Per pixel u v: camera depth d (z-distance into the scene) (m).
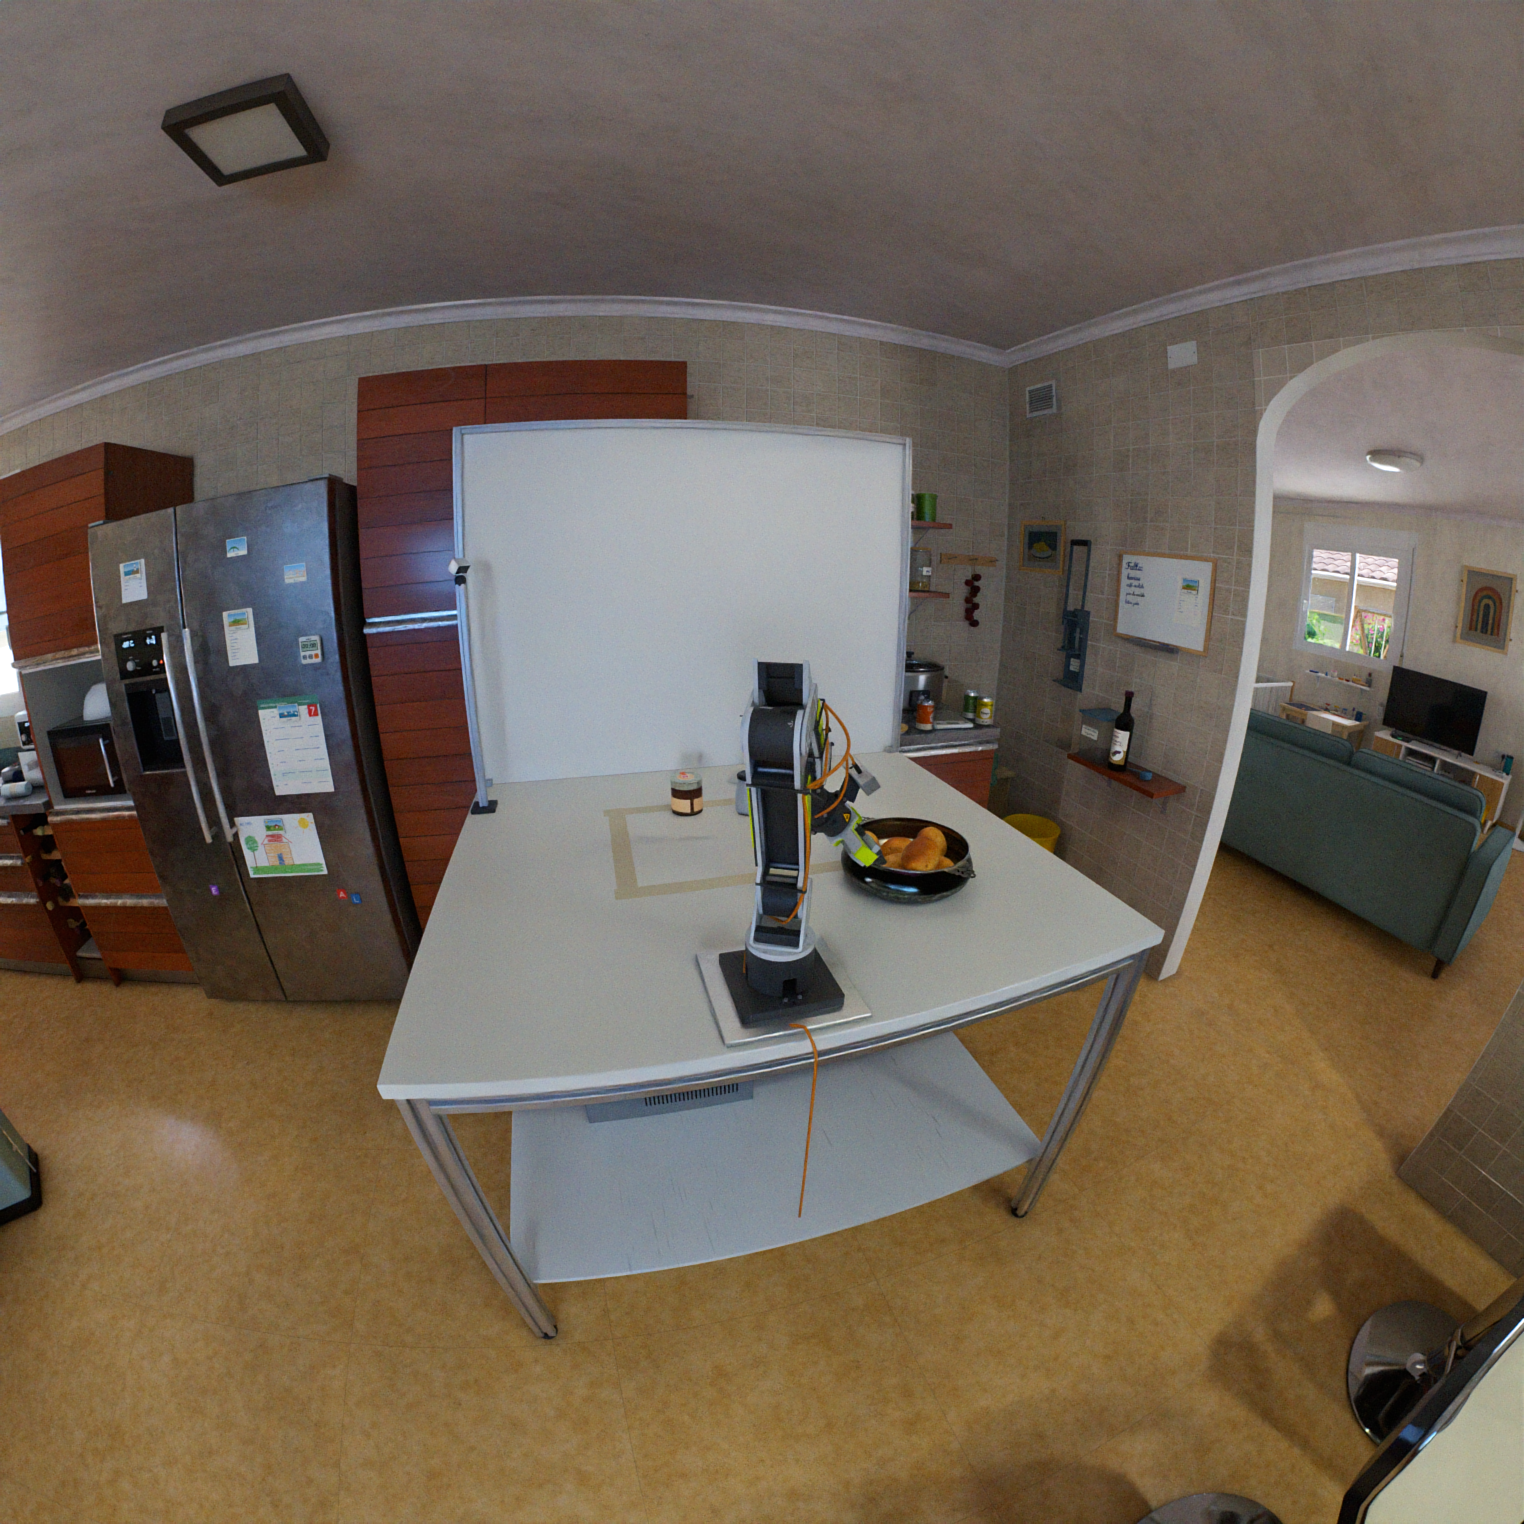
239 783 1.494
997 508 2.687
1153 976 2.004
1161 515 1.842
